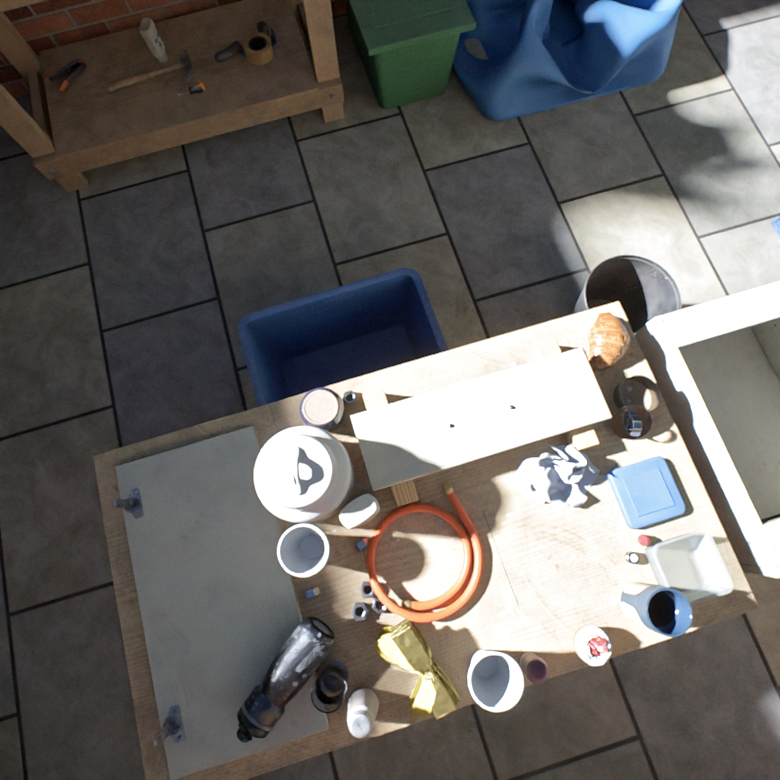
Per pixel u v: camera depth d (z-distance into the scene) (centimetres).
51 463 180.1
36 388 187.2
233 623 97.3
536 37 193.4
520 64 192.6
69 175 199.9
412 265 196.7
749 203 200.8
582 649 92.3
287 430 92.5
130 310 194.3
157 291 196.1
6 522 175.3
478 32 222.4
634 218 200.0
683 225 198.8
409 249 198.4
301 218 202.8
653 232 198.3
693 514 102.5
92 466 179.6
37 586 169.8
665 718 156.6
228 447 105.8
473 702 94.8
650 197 202.2
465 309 191.7
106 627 166.3
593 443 102.0
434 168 207.6
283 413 109.3
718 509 111.1
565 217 200.8
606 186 203.9
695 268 194.2
